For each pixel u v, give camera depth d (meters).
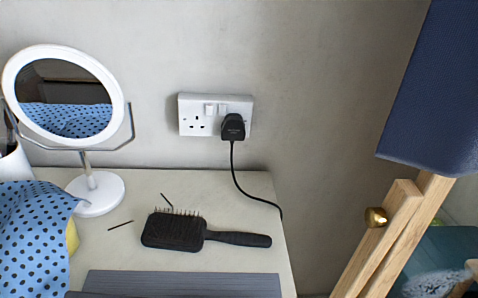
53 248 0.459
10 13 0.502
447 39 0.349
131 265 0.527
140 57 0.564
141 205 0.629
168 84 0.601
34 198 0.498
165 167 0.734
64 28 0.523
